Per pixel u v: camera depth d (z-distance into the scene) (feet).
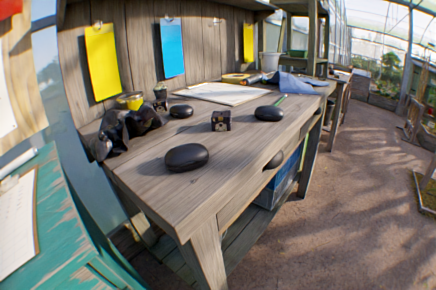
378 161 5.734
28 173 0.864
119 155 1.073
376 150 6.379
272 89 2.326
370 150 6.393
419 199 3.675
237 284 2.830
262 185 1.671
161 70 2.267
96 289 0.595
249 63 3.842
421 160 5.570
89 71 1.487
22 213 0.548
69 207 0.672
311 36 3.118
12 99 0.842
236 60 3.463
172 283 2.796
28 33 0.731
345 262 2.927
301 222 3.948
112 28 1.427
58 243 0.492
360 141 7.023
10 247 0.351
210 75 3.046
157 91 1.895
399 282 2.153
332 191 4.702
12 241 0.384
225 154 1.051
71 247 0.495
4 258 0.285
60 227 0.562
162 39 1.995
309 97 2.038
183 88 2.548
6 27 0.453
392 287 2.131
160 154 1.070
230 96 1.981
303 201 4.492
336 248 3.244
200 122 1.465
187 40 2.405
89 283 0.561
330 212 4.095
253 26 3.512
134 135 1.279
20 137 1.024
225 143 1.155
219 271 1.486
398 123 9.032
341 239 3.409
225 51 3.129
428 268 2.068
